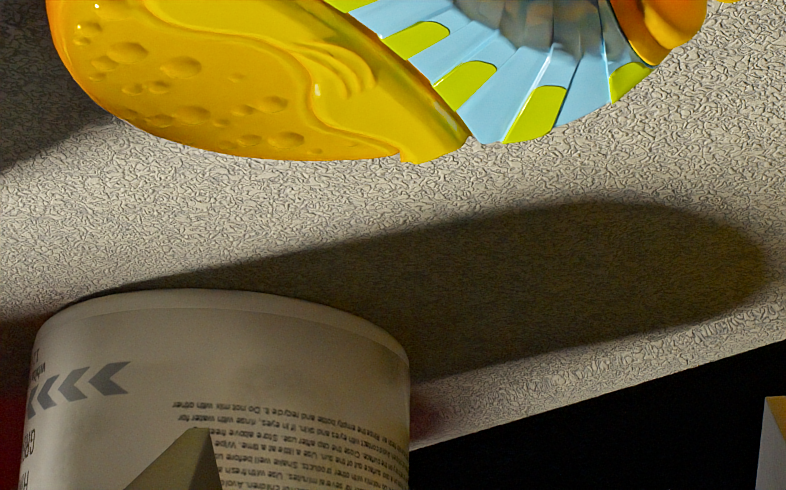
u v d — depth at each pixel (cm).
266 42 19.3
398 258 32.2
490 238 31.1
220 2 18.3
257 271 33.0
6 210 30.3
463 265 32.5
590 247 31.4
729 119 26.0
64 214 30.5
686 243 31.1
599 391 40.5
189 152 27.8
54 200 29.8
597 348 37.2
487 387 40.2
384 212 30.0
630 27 19.9
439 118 21.3
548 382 40.1
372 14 18.8
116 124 26.8
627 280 33.0
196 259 32.5
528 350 37.4
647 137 26.8
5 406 43.2
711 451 331.5
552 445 327.0
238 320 33.4
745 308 34.5
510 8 19.4
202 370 32.9
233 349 33.2
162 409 32.6
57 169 28.5
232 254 32.2
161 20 18.7
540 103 20.8
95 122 26.7
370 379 34.7
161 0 18.2
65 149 27.7
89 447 32.9
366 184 28.9
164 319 33.4
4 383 41.1
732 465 340.8
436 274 33.0
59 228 31.1
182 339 33.2
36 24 23.6
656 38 20.1
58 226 31.0
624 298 34.0
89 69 19.6
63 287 34.2
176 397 32.7
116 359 33.4
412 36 19.2
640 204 29.4
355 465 33.7
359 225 30.6
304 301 34.2
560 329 36.0
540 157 27.6
